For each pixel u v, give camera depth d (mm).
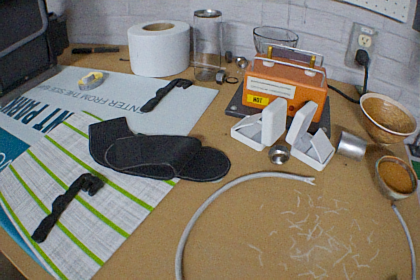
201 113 480
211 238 289
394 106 425
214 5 625
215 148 409
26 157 379
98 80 561
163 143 397
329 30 552
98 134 424
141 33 537
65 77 620
